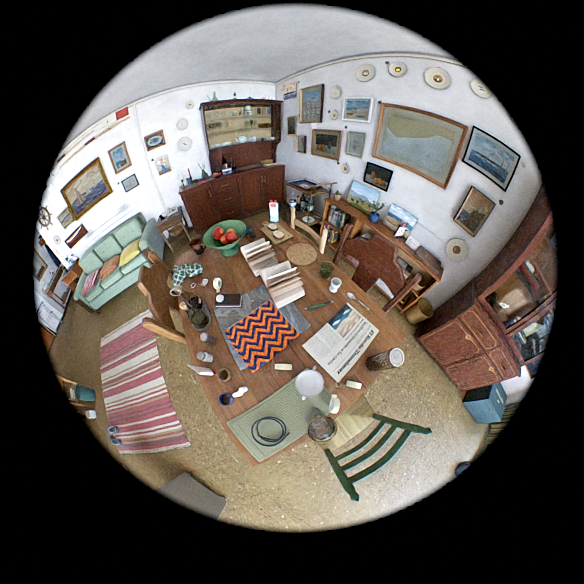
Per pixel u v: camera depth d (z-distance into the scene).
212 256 0.811
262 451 0.237
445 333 0.773
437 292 1.080
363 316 0.592
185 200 1.577
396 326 0.557
